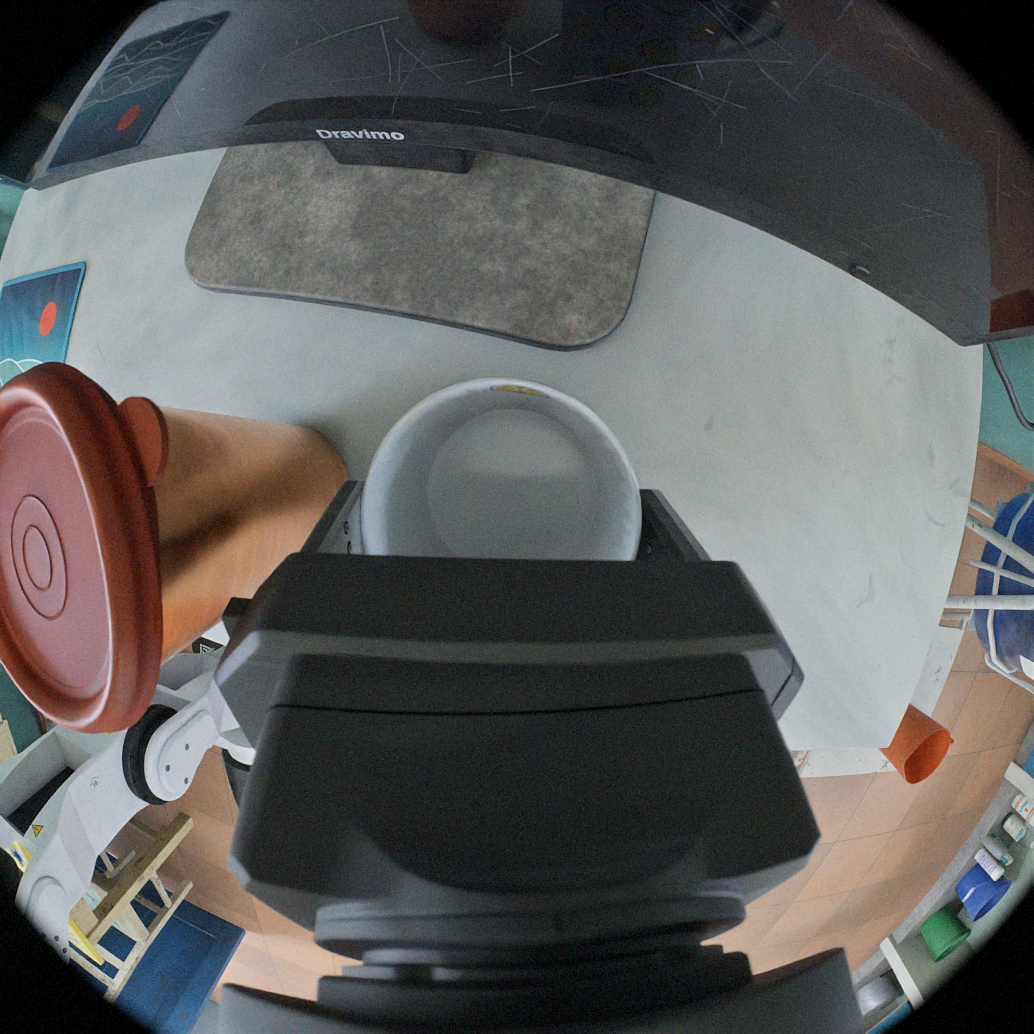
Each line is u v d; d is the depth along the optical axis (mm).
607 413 217
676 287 208
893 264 125
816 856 1153
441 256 198
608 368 215
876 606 224
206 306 217
